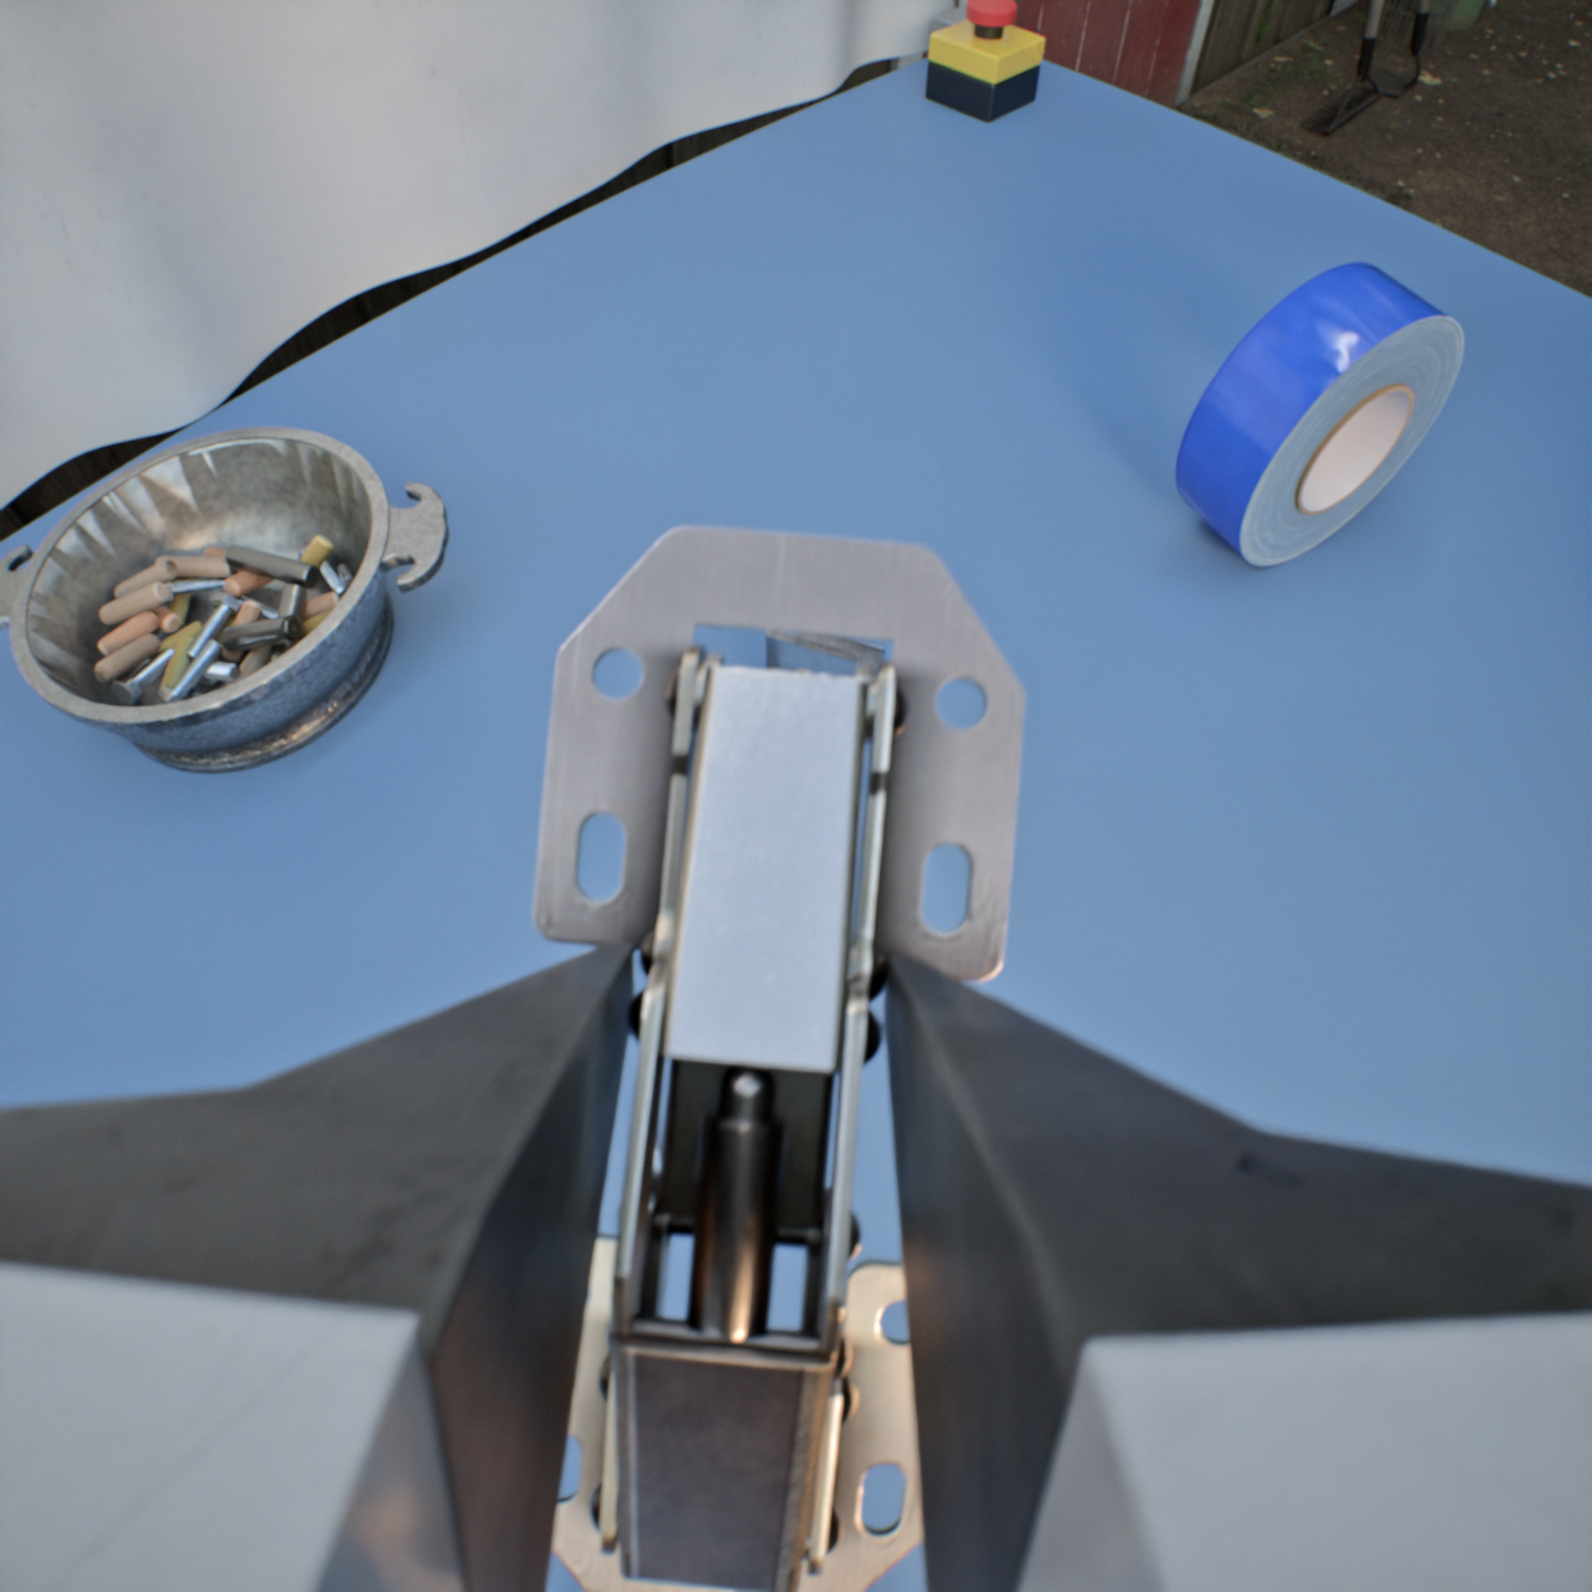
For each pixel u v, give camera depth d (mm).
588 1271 73
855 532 540
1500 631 510
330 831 444
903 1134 81
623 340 630
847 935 86
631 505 550
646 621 103
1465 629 510
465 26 577
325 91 563
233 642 466
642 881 102
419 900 427
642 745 103
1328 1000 403
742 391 602
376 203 630
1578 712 482
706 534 104
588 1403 100
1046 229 707
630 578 104
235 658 480
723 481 560
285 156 573
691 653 95
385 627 496
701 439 579
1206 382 614
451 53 583
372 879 432
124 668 447
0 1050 387
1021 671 492
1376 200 752
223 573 495
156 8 470
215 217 553
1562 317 673
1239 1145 54
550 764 103
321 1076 57
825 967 84
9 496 561
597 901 102
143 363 555
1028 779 460
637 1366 77
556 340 631
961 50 769
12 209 468
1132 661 495
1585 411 614
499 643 500
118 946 413
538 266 678
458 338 635
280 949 414
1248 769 463
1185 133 801
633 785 103
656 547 104
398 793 455
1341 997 404
